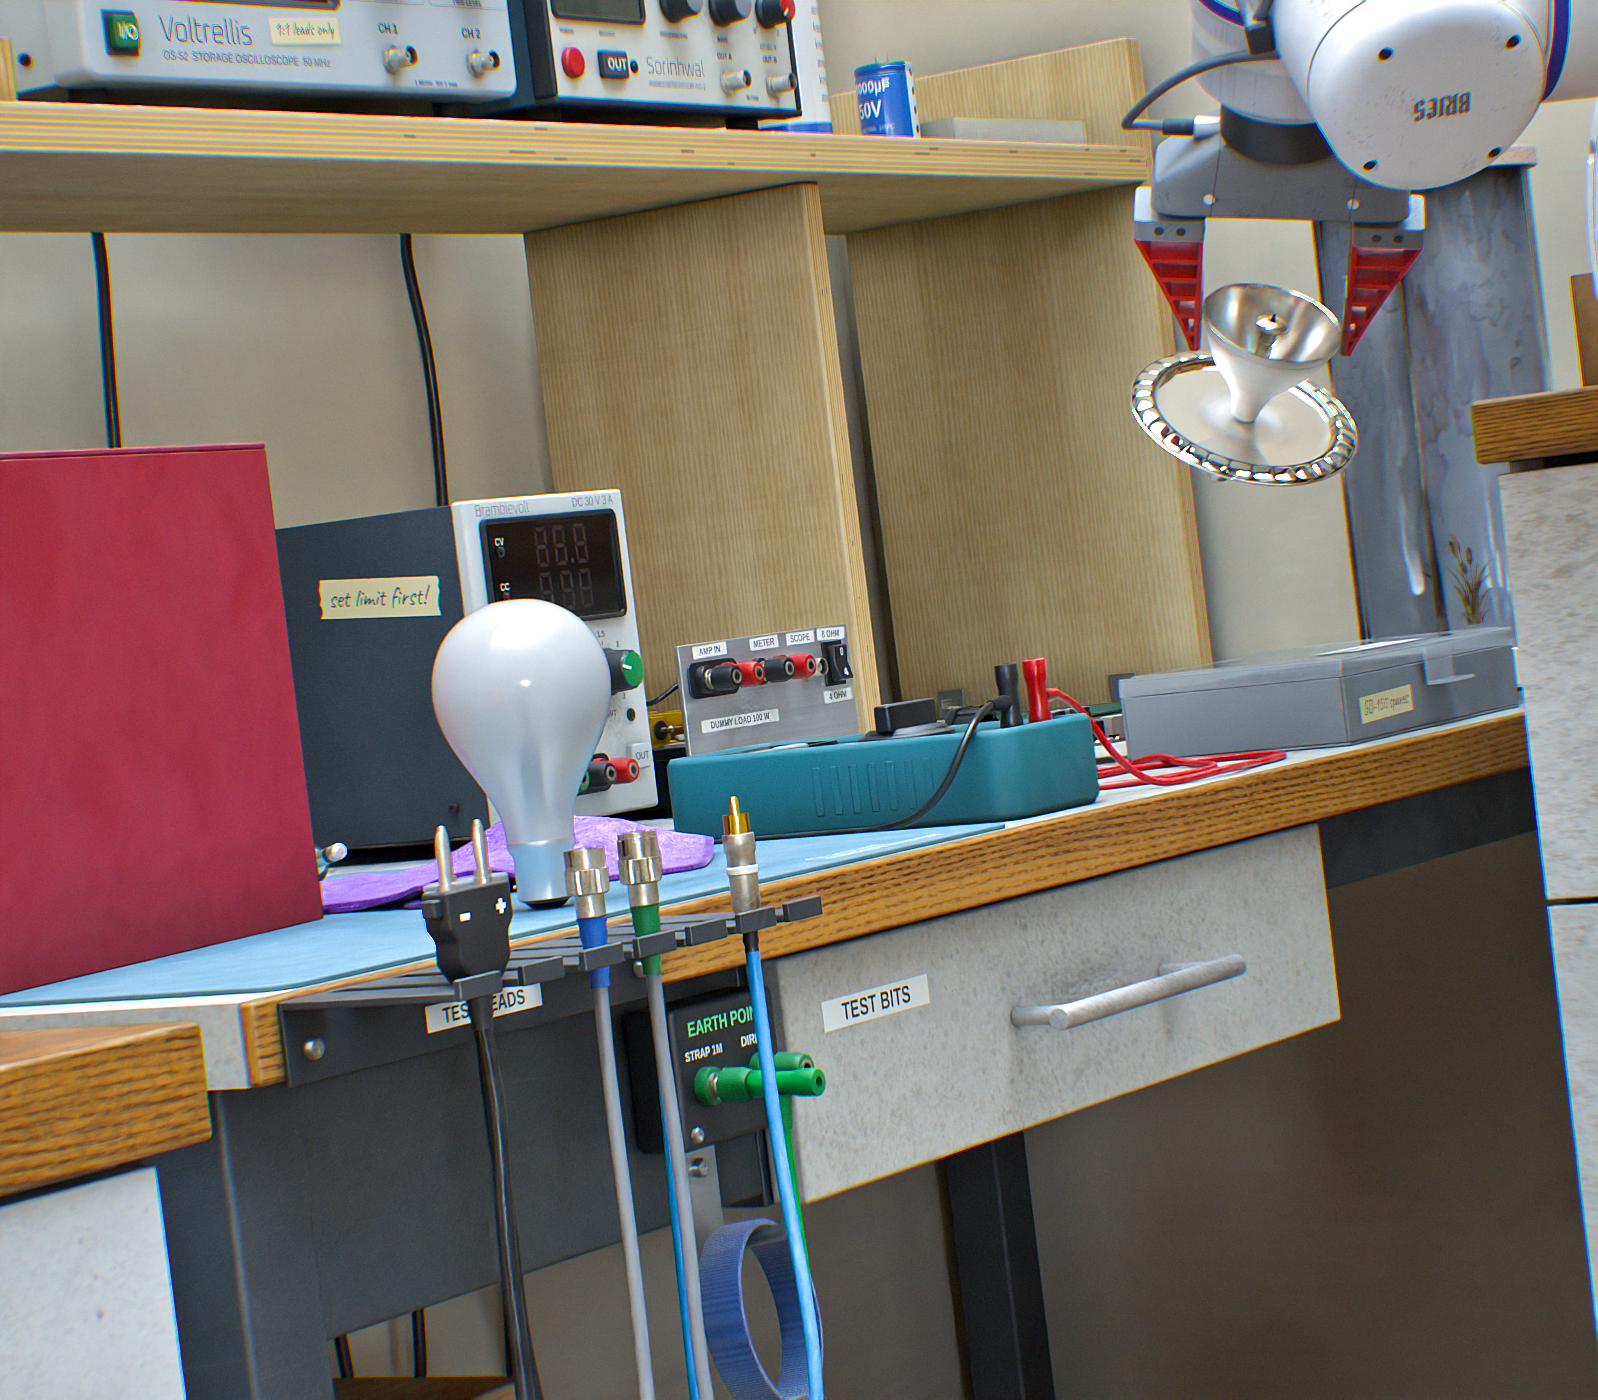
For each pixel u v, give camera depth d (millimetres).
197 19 1911
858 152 2338
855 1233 2719
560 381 2449
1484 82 1778
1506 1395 2605
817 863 1640
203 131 1886
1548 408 1928
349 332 2371
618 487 2433
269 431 2307
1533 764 1958
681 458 2406
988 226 2682
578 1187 1524
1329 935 1993
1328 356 2078
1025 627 2694
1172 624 2634
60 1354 1243
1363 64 1761
